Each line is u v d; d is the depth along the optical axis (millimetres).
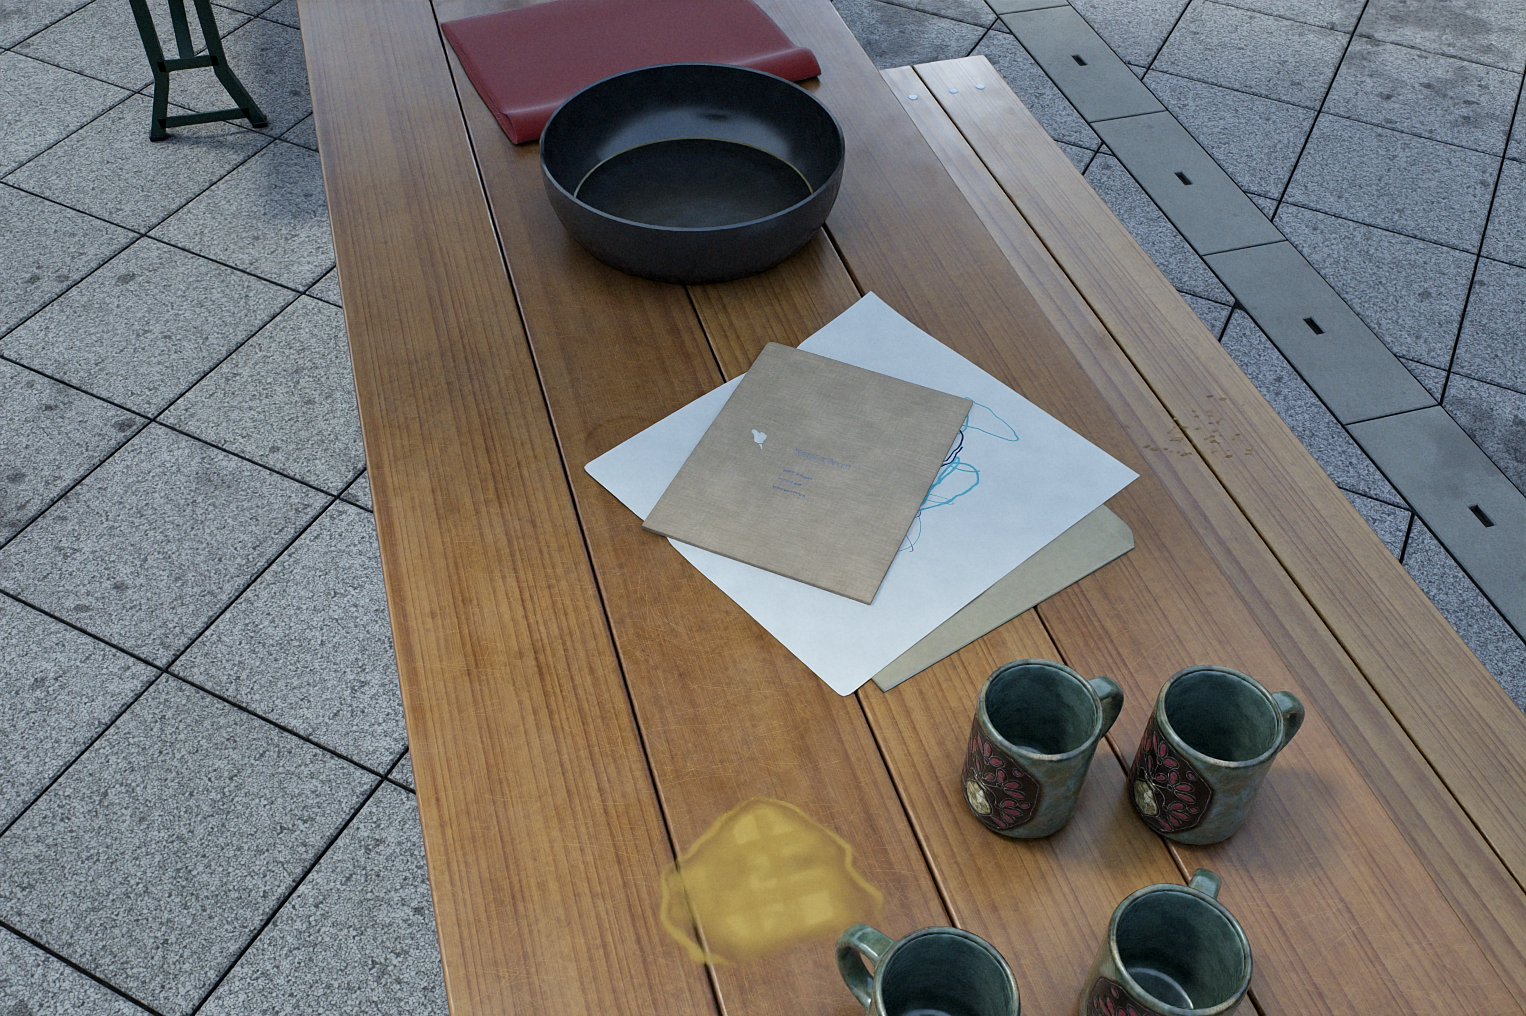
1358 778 1078
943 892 1008
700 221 1555
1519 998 1267
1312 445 2446
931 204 1592
